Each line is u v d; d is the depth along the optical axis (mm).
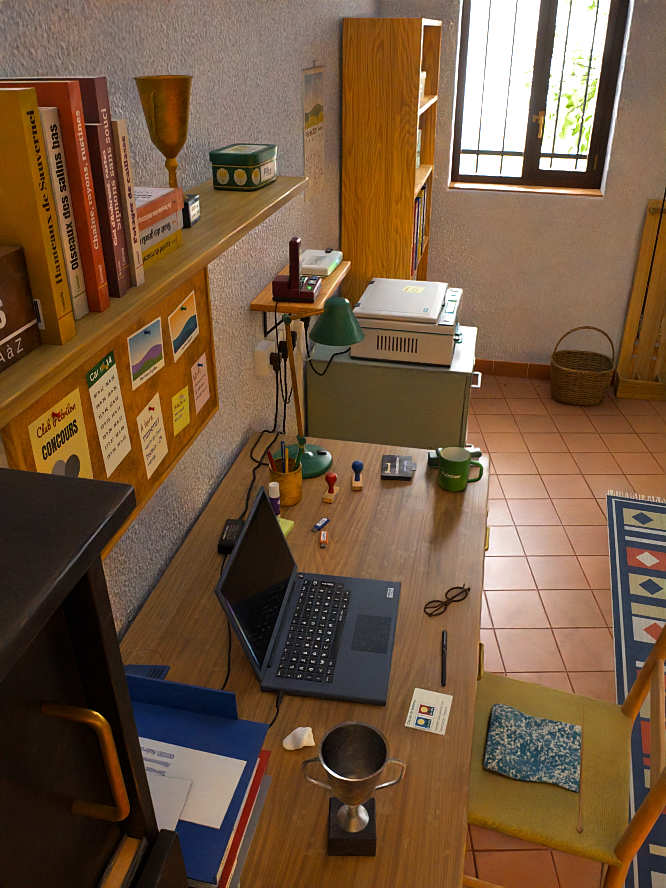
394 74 2826
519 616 2590
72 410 1191
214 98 1670
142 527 1542
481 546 1720
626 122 3583
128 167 928
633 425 3830
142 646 1438
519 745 1573
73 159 815
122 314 900
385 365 2703
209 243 1187
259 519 1460
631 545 2939
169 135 1204
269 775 1190
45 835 512
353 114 2928
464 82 3781
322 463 2005
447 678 1371
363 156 3000
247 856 1070
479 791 1489
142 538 1548
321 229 2867
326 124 2762
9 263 740
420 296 2799
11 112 693
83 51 1130
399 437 2836
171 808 994
